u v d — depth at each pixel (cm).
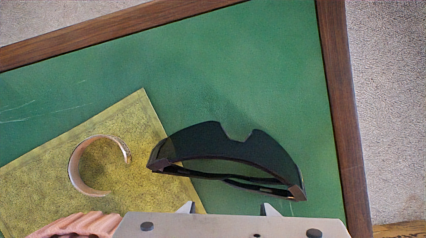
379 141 93.3
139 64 30.4
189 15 29.1
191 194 31.9
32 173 33.2
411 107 90.8
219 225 13.8
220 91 30.1
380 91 90.7
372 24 87.9
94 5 94.2
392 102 91.0
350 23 88.3
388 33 88.0
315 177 30.7
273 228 13.4
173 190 32.0
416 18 87.0
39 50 30.9
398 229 91.1
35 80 31.7
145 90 30.8
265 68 29.3
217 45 29.4
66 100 31.8
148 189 32.3
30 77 31.7
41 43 30.8
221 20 28.9
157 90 30.7
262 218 14.1
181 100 30.6
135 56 30.3
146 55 30.2
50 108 32.1
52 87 31.7
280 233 13.0
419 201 95.4
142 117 30.9
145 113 30.8
